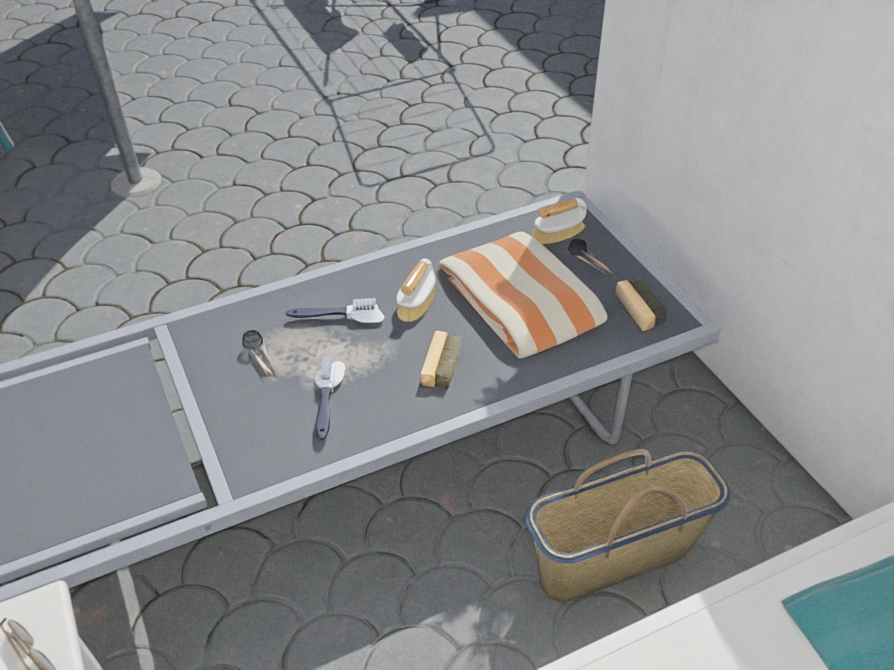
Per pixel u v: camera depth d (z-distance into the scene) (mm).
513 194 3078
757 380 2304
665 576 2048
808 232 1974
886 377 1900
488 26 3945
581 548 2059
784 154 1966
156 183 3131
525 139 3316
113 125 2970
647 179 2470
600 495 1975
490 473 2255
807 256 2000
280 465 1864
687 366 2504
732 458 2280
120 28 3963
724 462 2271
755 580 1667
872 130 1735
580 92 3545
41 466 1870
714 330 2128
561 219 2357
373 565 2075
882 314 1856
